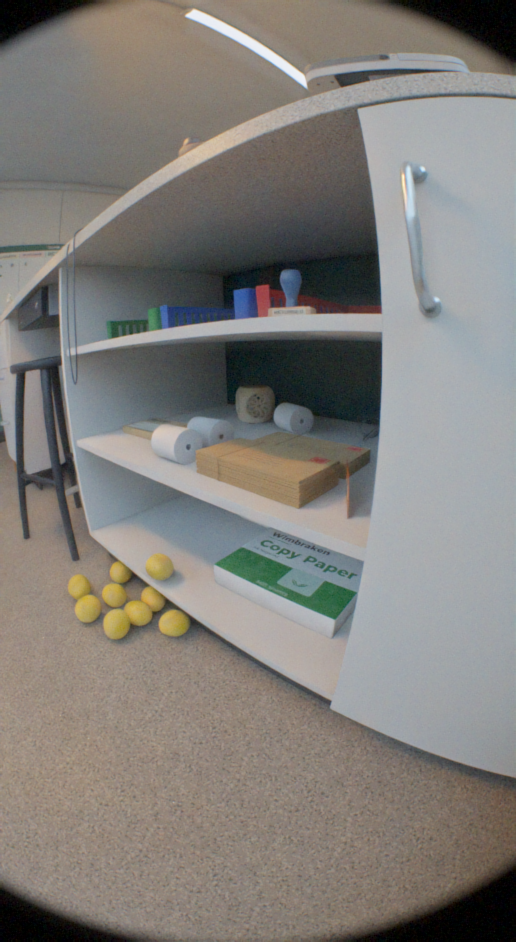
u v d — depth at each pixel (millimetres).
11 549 1069
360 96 180
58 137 1533
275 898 176
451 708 297
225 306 1189
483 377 223
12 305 1118
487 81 88
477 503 251
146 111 1495
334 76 270
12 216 2112
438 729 313
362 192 411
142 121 1624
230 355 1239
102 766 404
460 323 223
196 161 339
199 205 491
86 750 430
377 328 301
